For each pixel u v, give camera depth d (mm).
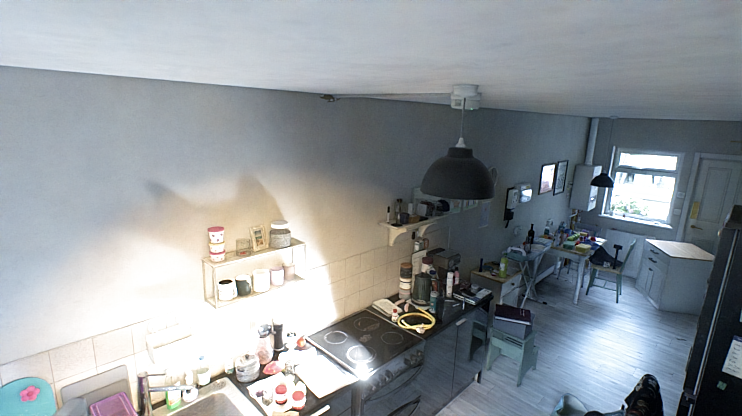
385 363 2420
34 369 1648
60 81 1542
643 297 5652
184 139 1917
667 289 5192
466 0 423
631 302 5476
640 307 5336
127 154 1754
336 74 1257
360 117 2735
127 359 1908
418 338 2708
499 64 891
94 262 1739
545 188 5544
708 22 473
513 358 3894
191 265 2059
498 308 3676
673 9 427
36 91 1497
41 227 1583
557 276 6173
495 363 3975
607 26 511
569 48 670
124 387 1881
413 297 3237
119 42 797
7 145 1467
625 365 4030
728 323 1956
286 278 2420
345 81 1506
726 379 1992
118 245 1795
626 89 1378
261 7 485
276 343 2483
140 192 1820
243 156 2157
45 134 1539
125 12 540
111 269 1792
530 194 5209
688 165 5676
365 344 2612
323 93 2446
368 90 1984
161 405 2027
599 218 6595
